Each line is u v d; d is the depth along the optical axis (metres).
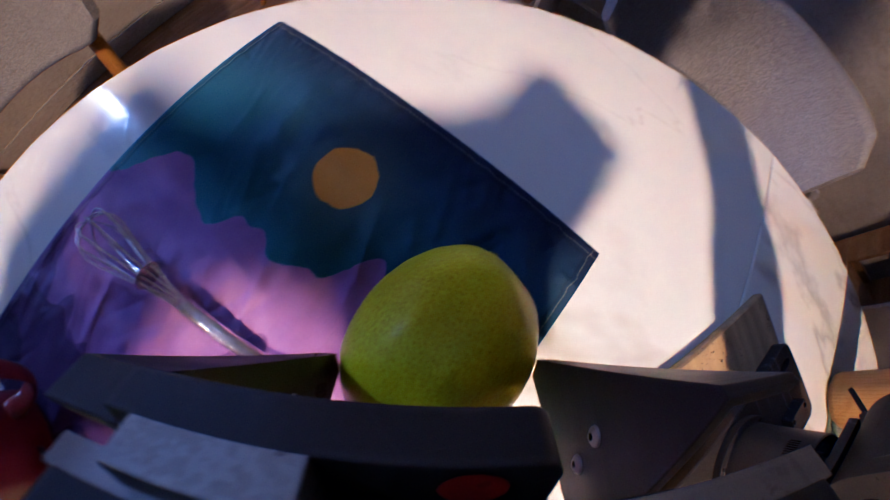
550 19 0.256
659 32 0.429
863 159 0.283
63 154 0.177
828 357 0.197
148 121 0.191
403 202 0.192
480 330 0.106
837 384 0.179
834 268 0.227
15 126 0.793
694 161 0.231
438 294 0.112
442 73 0.223
